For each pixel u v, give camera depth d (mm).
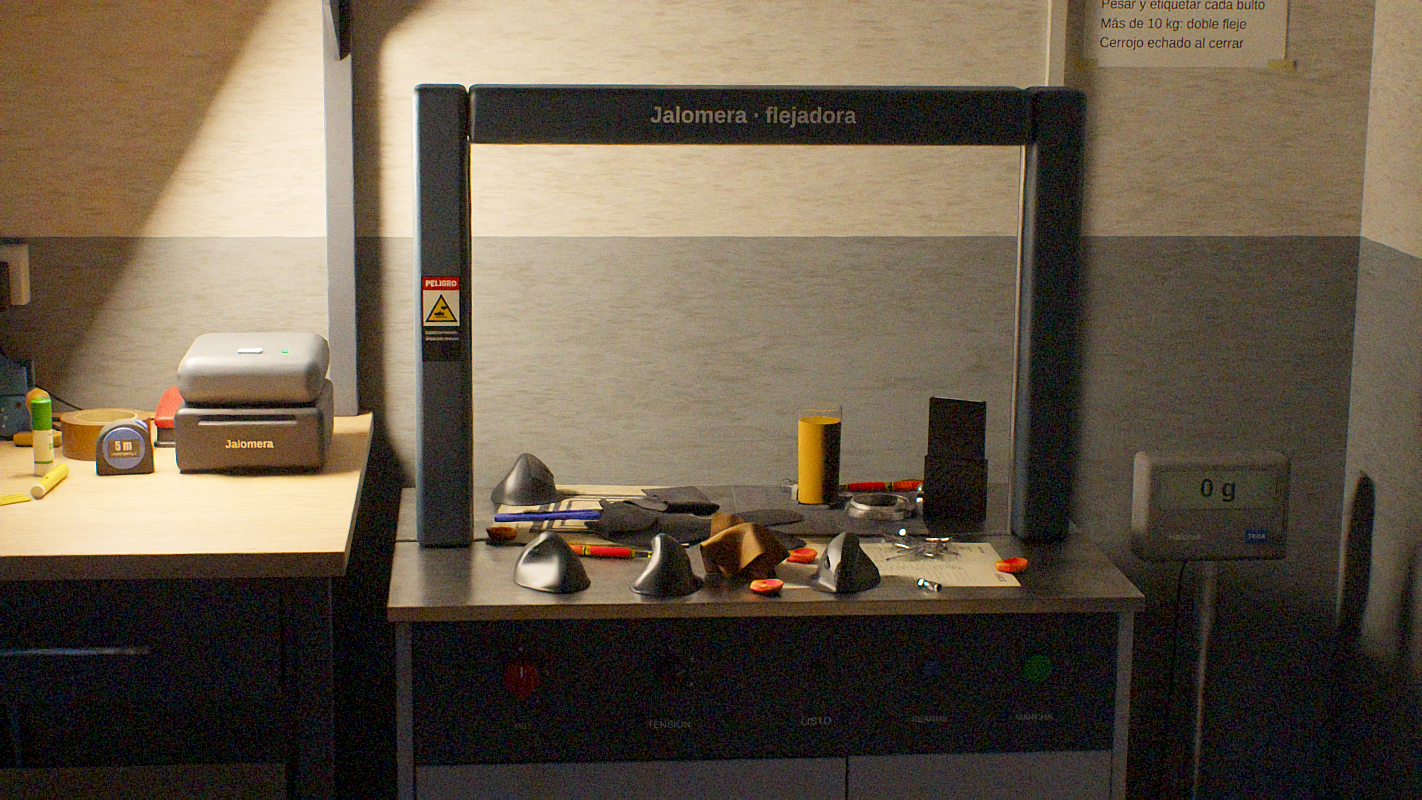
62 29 3431
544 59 3497
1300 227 3642
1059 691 3043
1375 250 3593
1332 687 3787
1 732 3284
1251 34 3577
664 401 3611
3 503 2983
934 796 3056
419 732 2982
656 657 2989
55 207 3479
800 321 3605
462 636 2963
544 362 3584
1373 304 3602
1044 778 3064
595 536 3255
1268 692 3786
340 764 3624
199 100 3466
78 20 3430
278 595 2821
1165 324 3654
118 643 2814
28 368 3382
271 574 2791
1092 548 3239
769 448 3639
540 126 3102
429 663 2966
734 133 3125
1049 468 3250
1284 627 3766
